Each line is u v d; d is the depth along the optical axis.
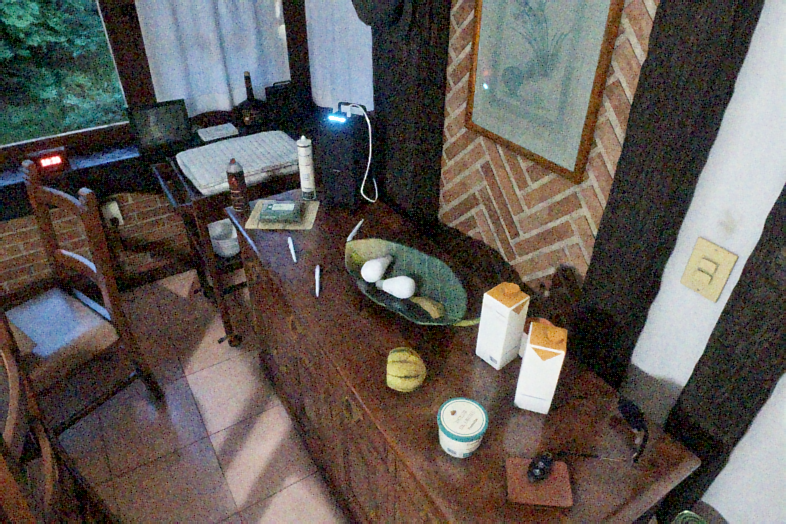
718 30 0.824
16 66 6.095
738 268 1.030
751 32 0.878
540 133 1.346
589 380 1.155
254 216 1.736
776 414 1.051
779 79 0.865
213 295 2.371
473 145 1.619
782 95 0.868
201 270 2.512
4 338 1.137
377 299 1.325
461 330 1.288
